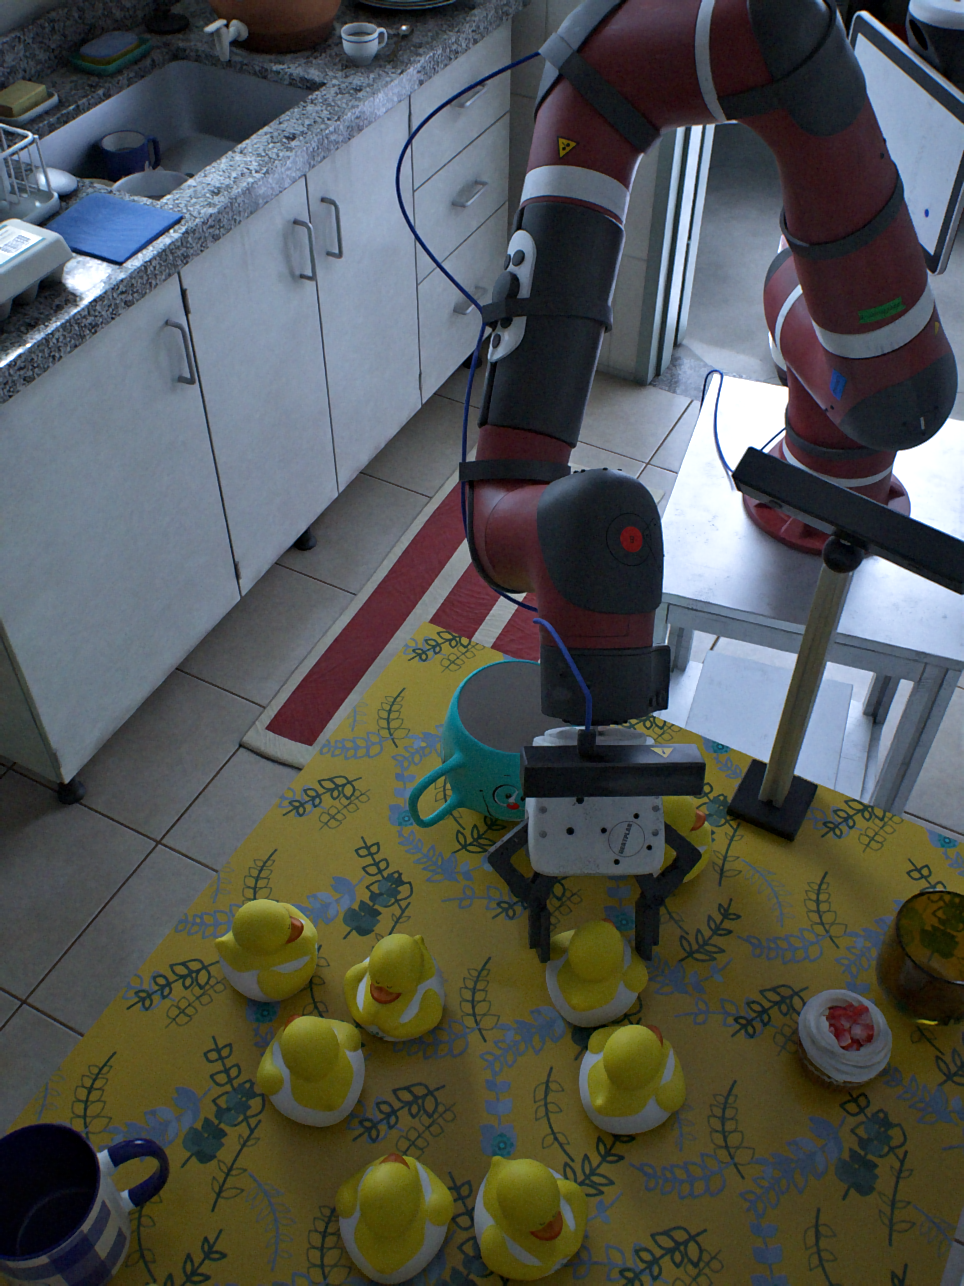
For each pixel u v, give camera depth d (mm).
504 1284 823
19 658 1851
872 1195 862
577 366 1022
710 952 986
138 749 2276
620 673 898
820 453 1493
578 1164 875
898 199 1043
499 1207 815
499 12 2386
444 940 993
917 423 1216
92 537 1903
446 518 2693
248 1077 917
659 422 2929
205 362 2002
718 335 3171
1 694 1950
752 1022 947
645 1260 833
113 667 2071
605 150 1014
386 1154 880
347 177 2179
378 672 2396
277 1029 943
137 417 1898
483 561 1011
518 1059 927
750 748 1962
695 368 3074
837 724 1995
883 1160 878
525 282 1016
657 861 930
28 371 1617
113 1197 804
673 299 2923
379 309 2443
